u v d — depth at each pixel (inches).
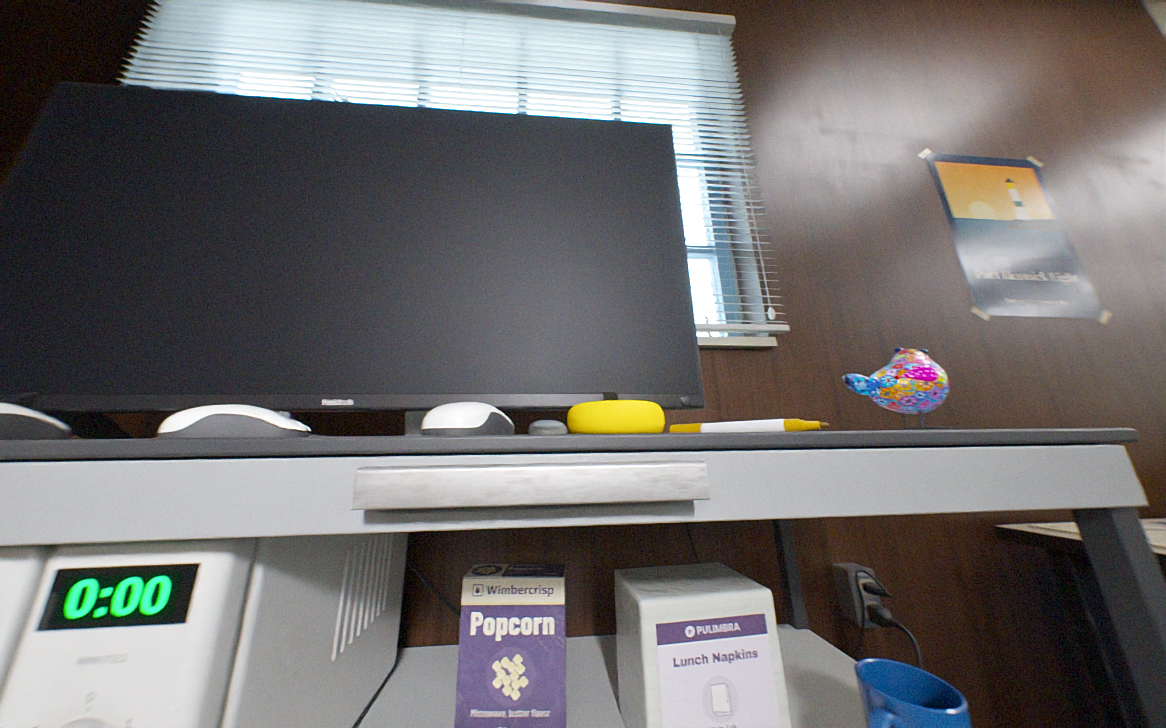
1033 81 47.75
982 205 40.73
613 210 20.93
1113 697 24.21
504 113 22.21
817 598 27.86
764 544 28.60
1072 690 27.68
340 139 20.60
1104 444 11.78
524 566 18.74
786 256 36.44
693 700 14.15
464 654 16.45
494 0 39.50
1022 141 44.32
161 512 8.41
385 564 18.70
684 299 19.74
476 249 19.44
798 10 47.44
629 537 27.85
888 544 29.47
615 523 9.25
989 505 10.25
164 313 17.04
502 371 17.72
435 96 36.40
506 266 19.32
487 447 9.46
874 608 25.69
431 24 38.69
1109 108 47.61
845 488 10.02
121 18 37.20
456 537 26.79
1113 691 24.21
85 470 8.51
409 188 20.11
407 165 20.52
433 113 21.70
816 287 35.73
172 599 8.86
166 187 18.82
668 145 22.66
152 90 20.38
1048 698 27.37
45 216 17.81
